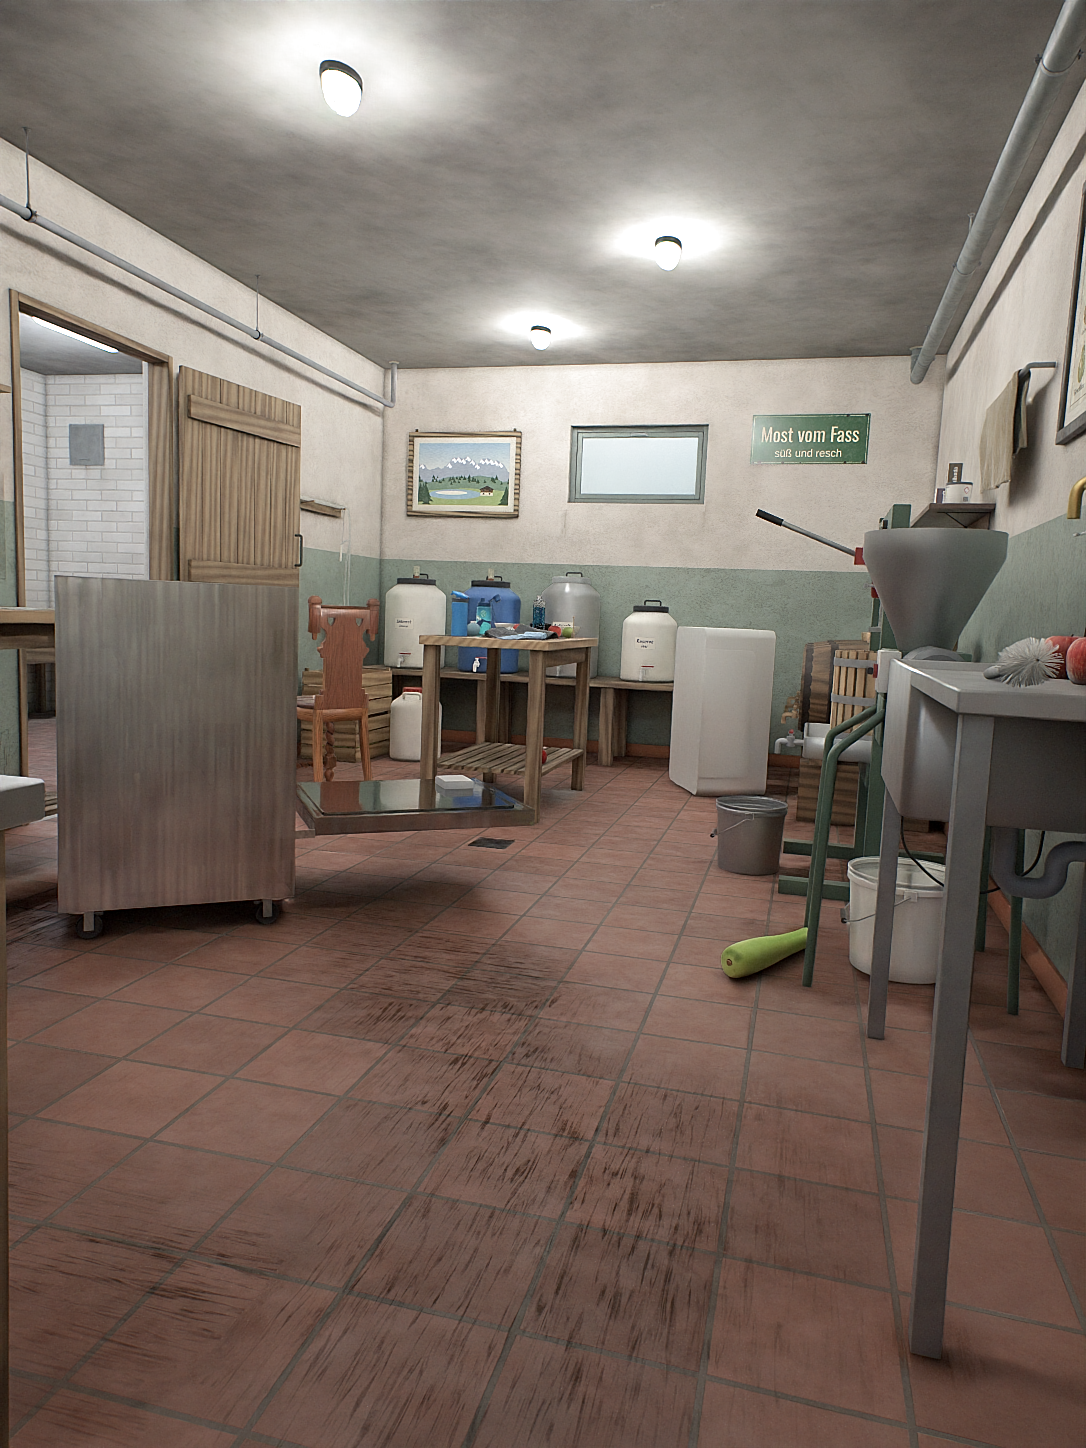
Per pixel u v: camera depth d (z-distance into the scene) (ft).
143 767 8.646
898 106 10.271
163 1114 5.845
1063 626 8.822
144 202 13.566
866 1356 4.162
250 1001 7.524
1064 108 10.221
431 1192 5.169
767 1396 3.925
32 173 12.366
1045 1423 3.868
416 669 21.253
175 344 15.203
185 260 15.313
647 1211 5.084
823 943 9.449
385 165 12.079
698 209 12.972
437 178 12.372
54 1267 4.505
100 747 8.499
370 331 19.320
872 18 8.827
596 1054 6.856
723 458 20.601
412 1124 5.834
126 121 11.304
